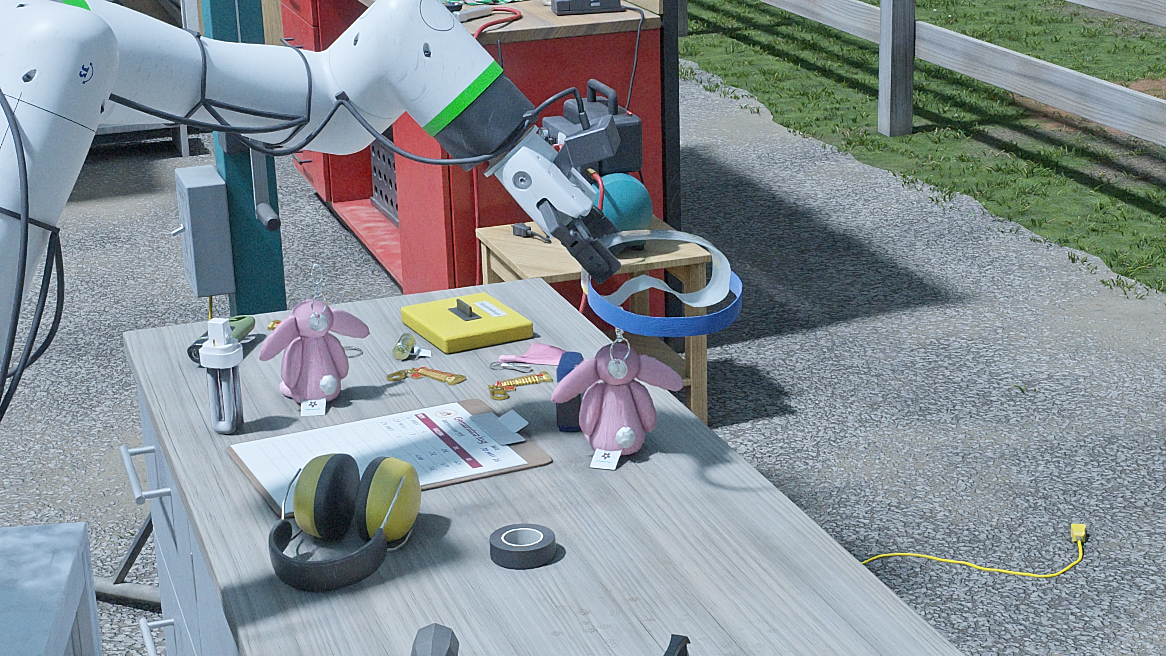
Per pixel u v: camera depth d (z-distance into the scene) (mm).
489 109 2023
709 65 8840
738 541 1993
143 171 7279
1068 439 4568
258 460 2221
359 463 2204
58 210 1702
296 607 1884
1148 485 4306
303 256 6170
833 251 6047
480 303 2677
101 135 7865
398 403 2394
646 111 4966
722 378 5020
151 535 4215
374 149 6222
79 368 5241
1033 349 5155
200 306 5718
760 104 8037
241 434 2313
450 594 1900
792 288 5709
